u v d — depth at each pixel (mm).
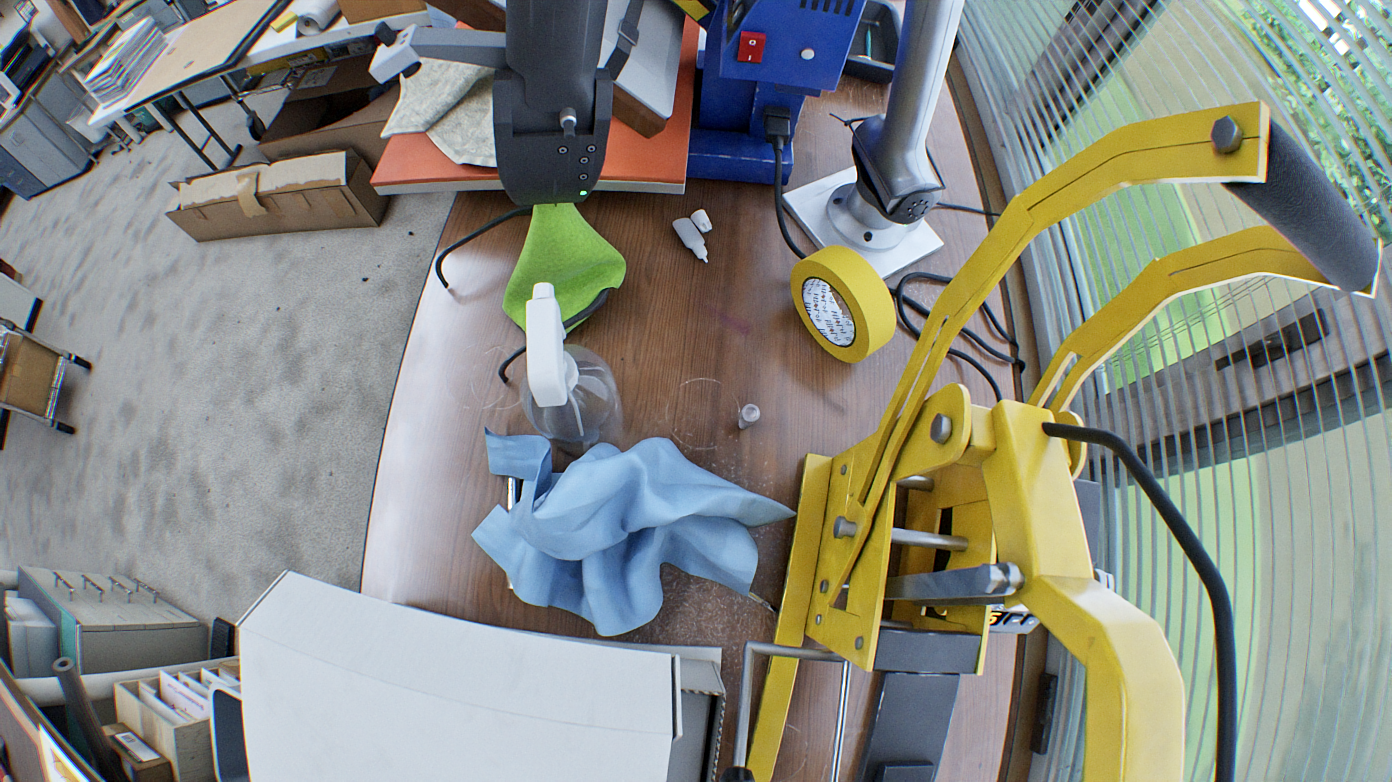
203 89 1516
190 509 1117
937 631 317
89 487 1062
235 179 1176
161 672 605
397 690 238
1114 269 476
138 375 1228
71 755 190
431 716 238
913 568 445
